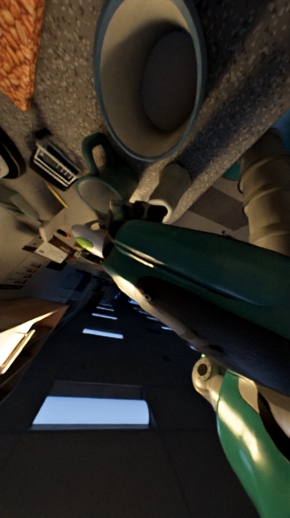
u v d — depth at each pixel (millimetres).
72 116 162
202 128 145
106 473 830
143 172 212
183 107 129
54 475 769
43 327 916
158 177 202
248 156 486
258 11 85
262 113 125
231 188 905
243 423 152
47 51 119
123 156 194
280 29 88
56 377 1527
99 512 680
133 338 3598
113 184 171
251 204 369
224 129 141
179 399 1653
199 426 1333
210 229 1395
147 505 741
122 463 897
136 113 127
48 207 391
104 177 167
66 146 200
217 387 218
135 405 1411
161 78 116
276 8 83
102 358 2184
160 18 78
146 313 10834
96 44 72
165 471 910
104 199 239
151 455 984
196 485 875
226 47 98
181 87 118
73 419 1157
